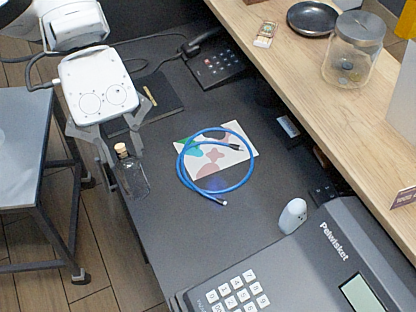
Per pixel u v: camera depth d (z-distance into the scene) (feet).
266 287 2.366
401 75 2.346
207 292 2.412
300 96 2.856
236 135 3.638
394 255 2.260
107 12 4.085
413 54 2.178
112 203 6.125
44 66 7.856
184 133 3.682
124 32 4.331
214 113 3.820
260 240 3.084
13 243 5.760
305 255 2.421
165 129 3.710
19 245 5.742
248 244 3.066
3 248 5.716
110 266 5.563
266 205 3.257
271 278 2.386
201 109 3.849
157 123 3.751
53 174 6.426
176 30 4.525
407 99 2.406
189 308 2.399
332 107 2.796
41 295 5.340
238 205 3.257
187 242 3.076
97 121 2.112
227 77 3.965
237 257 3.007
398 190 2.415
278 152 3.558
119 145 2.144
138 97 2.202
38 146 4.200
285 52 3.122
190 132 3.689
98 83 2.093
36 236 5.820
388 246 2.295
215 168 3.459
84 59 2.077
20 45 8.212
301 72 2.995
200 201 3.279
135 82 3.946
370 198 2.386
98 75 2.093
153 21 4.388
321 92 2.878
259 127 3.721
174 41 4.417
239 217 3.196
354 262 2.221
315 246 2.389
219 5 3.469
